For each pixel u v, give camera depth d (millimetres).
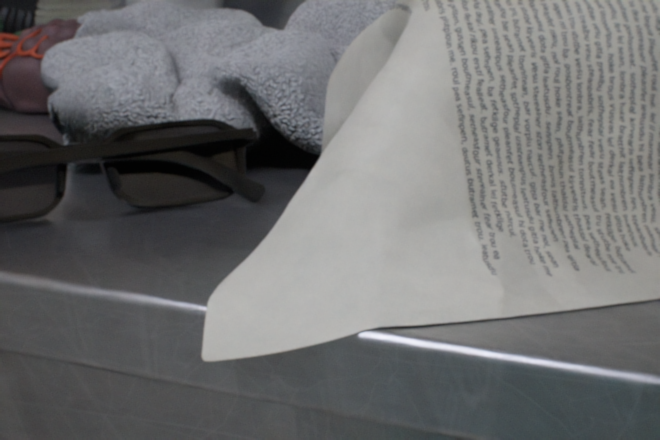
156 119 675
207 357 461
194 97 688
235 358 459
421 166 497
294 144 695
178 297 493
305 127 687
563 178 519
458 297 470
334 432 504
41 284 518
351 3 801
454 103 510
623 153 531
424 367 446
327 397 466
